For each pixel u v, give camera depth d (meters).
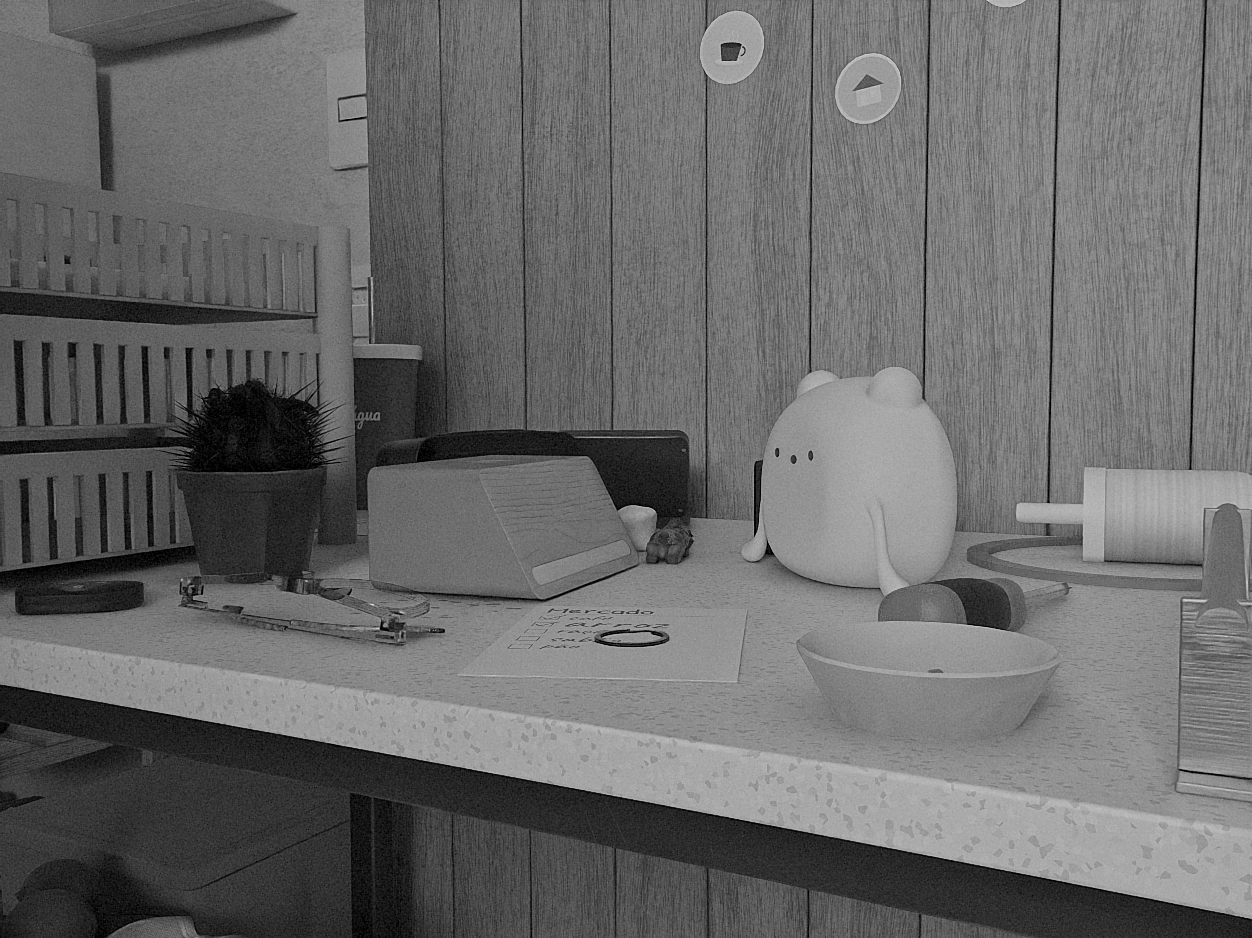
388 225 1.216
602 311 1.097
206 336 0.758
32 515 0.660
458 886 1.223
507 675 0.446
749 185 1.018
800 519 0.658
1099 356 0.888
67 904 0.957
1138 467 0.879
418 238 1.198
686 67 1.040
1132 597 0.616
